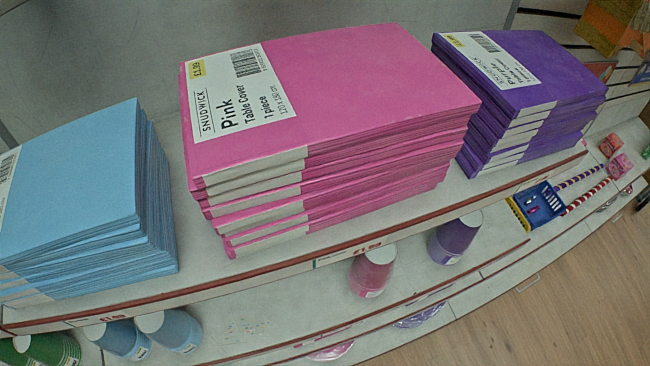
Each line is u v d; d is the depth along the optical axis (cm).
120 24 33.9
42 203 23.9
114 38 34.9
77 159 27.3
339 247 35.3
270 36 44.4
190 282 32.2
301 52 31.9
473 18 52.9
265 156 23.4
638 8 35.1
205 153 23.3
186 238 35.4
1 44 26.1
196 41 40.7
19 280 23.7
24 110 35.1
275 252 34.8
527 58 37.9
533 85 33.6
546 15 56.7
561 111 34.8
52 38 30.2
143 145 31.4
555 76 35.8
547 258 123.6
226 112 26.1
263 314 56.8
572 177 114.3
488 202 42.2
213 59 31.2
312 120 25.6
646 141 134.6
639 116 149.2
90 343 49.5
